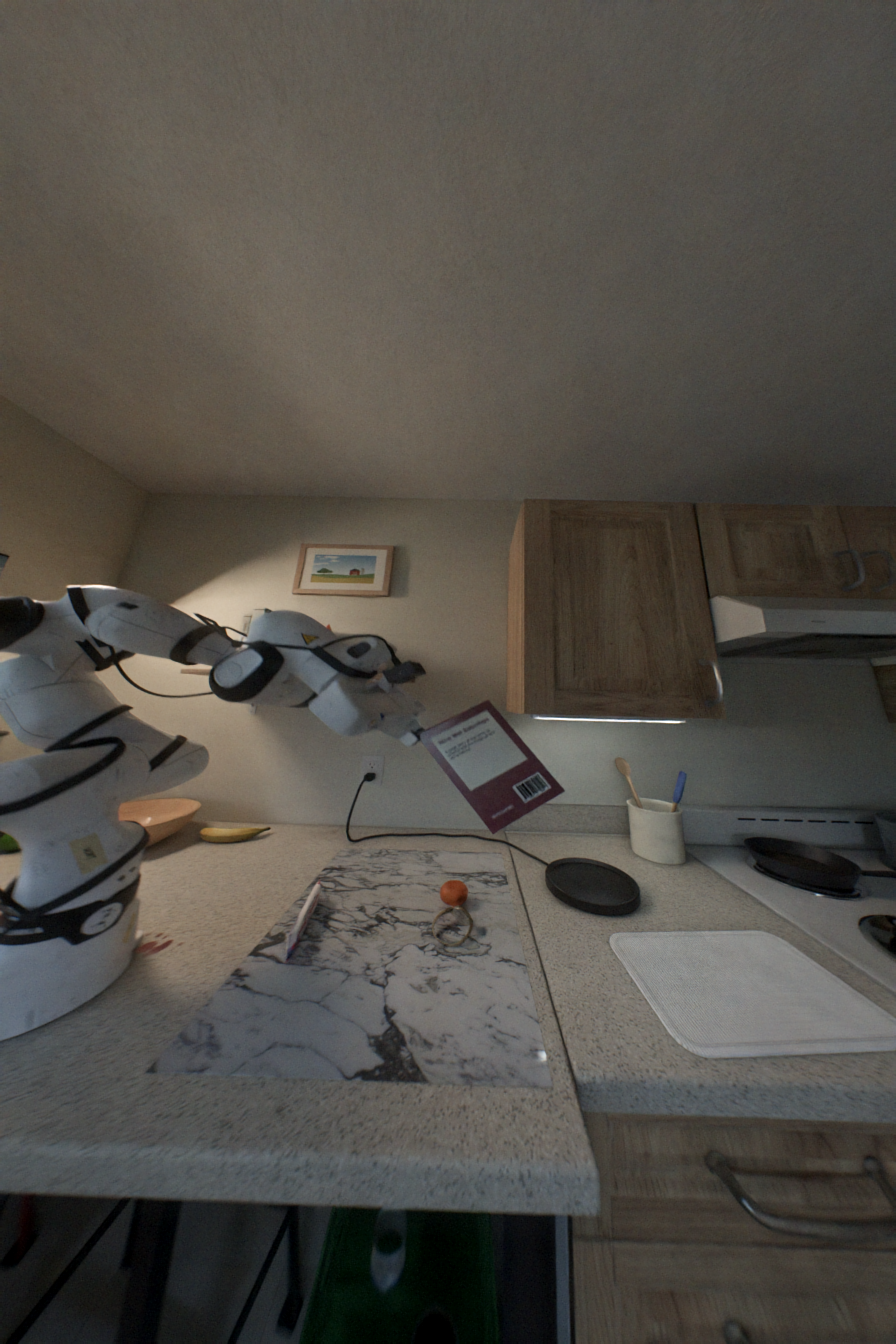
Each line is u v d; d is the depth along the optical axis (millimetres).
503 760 393
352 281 602
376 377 780
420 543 1188
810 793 966
